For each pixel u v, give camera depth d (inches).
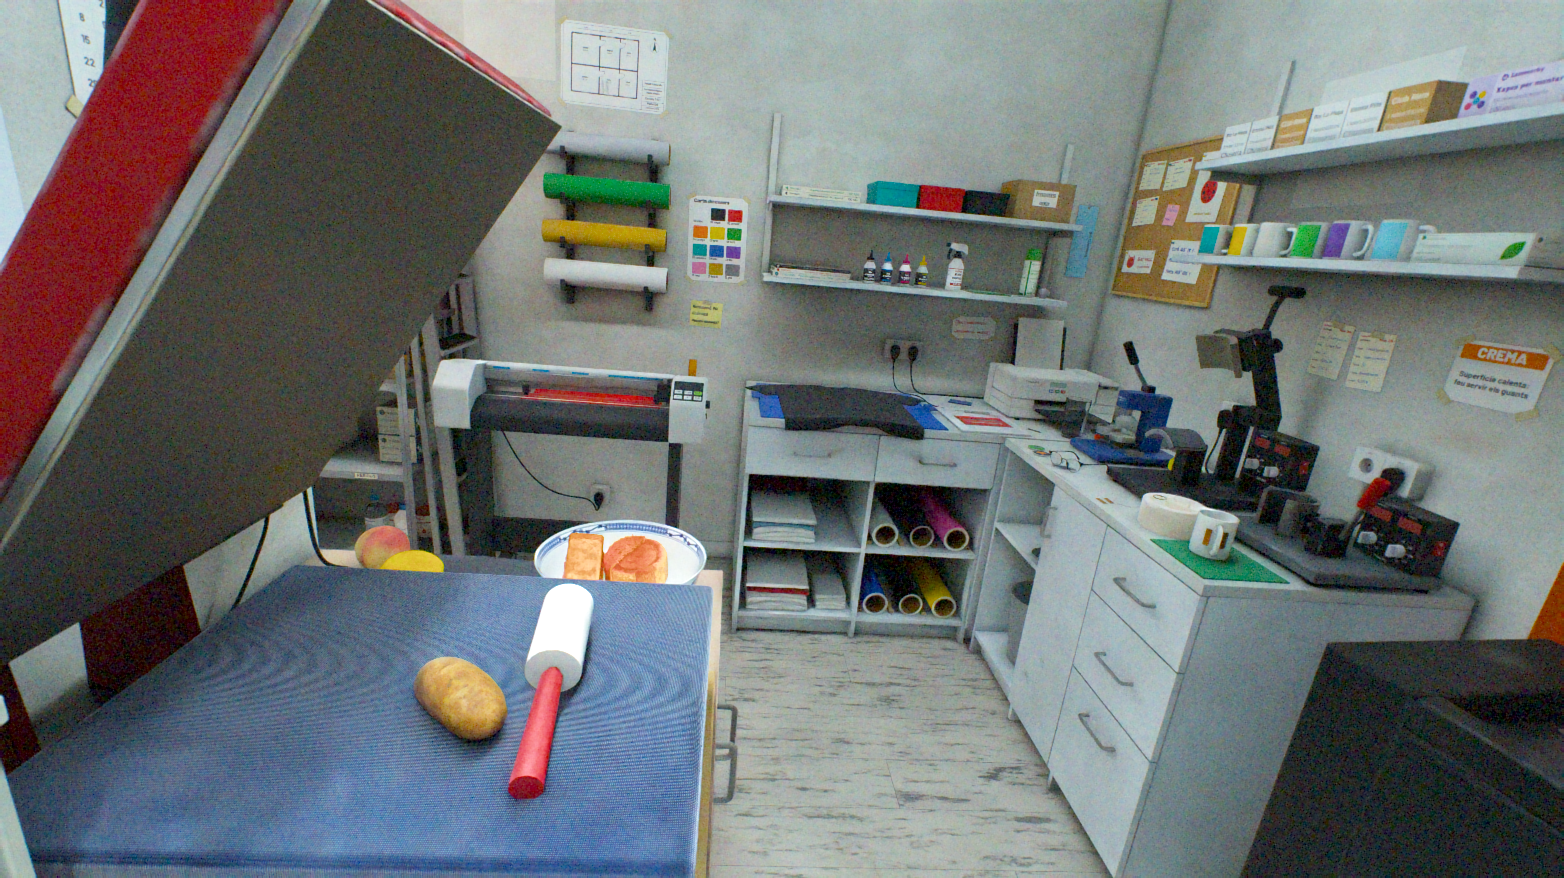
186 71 11.94
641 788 20.57
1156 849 64.77
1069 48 108.98
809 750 83.39
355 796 19.37
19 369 13.26
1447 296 62.98
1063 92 110.87
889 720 90.07
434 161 19.37
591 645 27.36
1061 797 79.65
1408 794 41.21
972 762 83.91
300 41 12.00
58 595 17.72
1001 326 121.79
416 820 18.79
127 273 12.92
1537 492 55.02
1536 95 50.83
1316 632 58.37
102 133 12.15
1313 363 76.84
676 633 28.72
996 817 75.91
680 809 19.95
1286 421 80.07
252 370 18.49
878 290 109.32
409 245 21.85
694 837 19.18
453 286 112.57
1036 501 100.49
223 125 12.36
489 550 102.85
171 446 17.52
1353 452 71.30
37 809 18.08
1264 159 75.22
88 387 13.60
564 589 26.86
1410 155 66.21
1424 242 57.87
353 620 27.55
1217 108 95.41
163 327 13.99
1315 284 77.36
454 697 20.84
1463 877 38.31
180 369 15.53
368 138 15.73
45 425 13.75
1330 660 46.21
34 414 13.54
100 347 13.37
